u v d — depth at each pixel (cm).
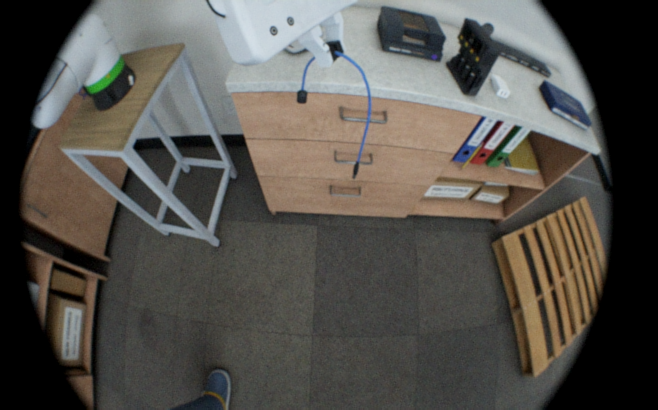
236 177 136.1
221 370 99.1
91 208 99.4
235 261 120.9
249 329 109.0
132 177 137.8
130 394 90.2
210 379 93.4
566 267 107.5
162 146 145.0
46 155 65.7
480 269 120.2
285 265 120.8
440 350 105.2
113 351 98.2
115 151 50.3
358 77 55.1
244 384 99.0
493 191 112.3
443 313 112.1
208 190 134.9
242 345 106.1
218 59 91.8
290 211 120.4
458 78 56.1
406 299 115.2
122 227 125.3
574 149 67.6
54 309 74.7
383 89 54.3
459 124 61.3
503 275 116.7
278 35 17.9
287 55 58.0
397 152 75.7
